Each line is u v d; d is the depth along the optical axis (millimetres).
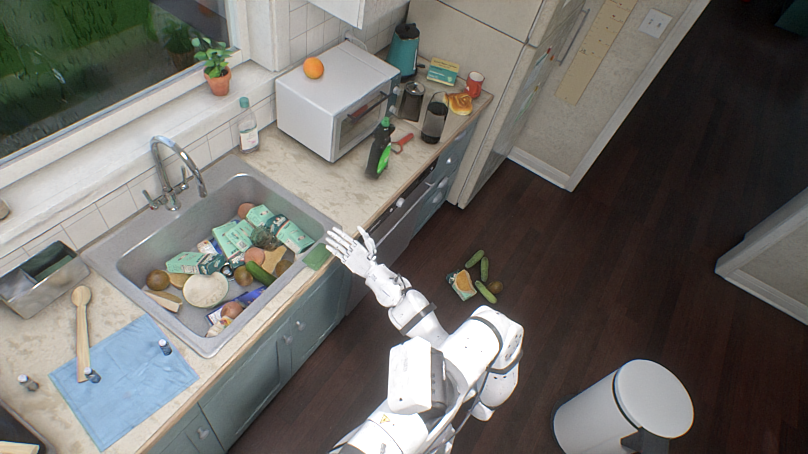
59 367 1244
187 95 1613
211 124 1631
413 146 2000
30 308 1289
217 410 1545
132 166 1418
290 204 1712
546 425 2303
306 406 2166
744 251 2911
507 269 2839
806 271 2794
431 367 855
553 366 2501
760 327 2898
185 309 1595
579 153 3139
